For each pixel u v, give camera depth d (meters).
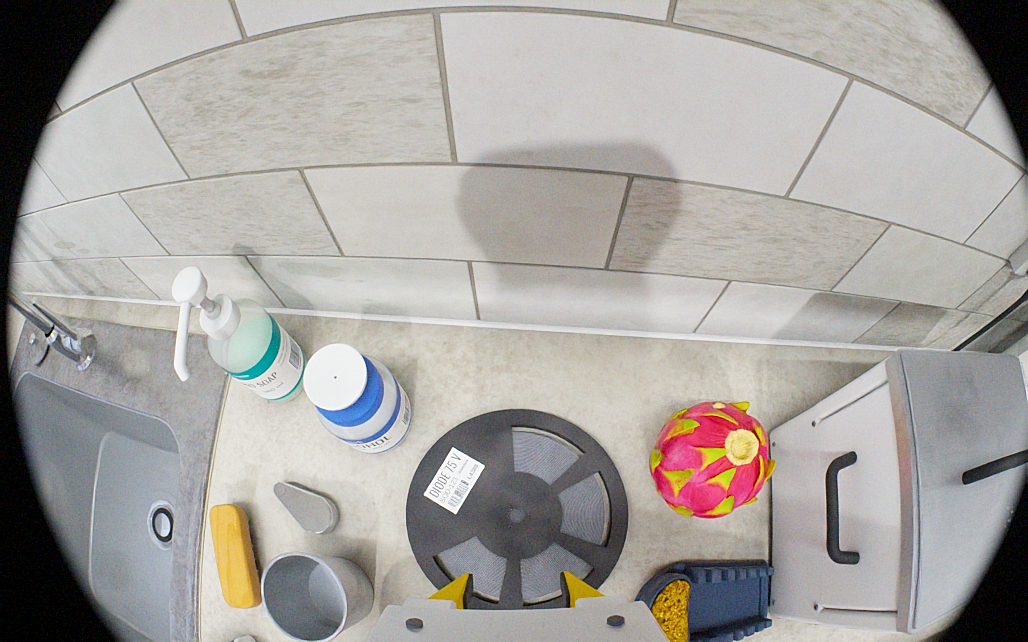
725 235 0.295
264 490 0.359
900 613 0.154
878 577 0.188
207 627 0.289
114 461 0.575
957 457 0.182
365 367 0.304
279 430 0.385
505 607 0.317
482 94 0.211
